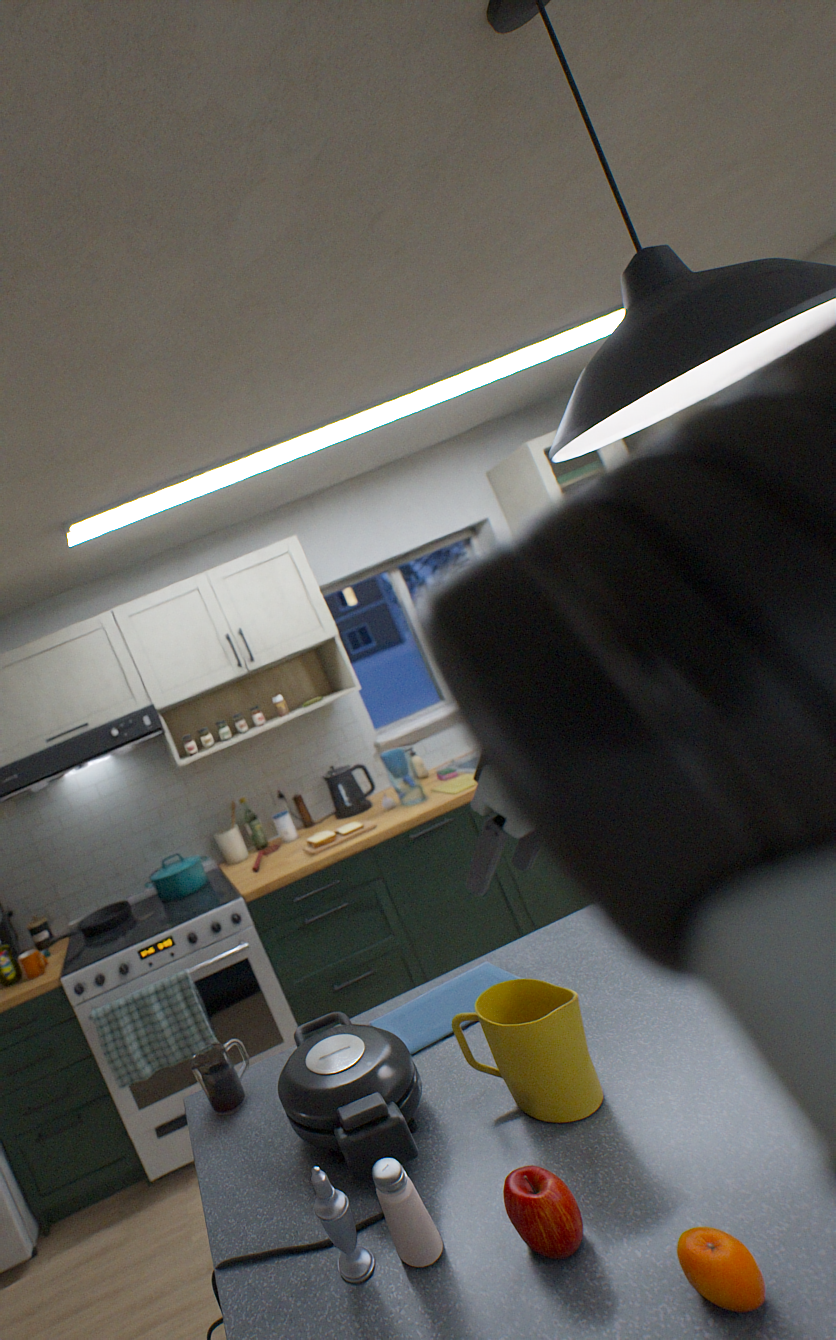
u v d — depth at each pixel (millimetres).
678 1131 801
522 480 3064
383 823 2627
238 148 997
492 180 1342
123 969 2391
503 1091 974
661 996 1033
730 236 2196
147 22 772
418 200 1302
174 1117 2423
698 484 106
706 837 101
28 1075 2433
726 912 101
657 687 105
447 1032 1151
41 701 2763
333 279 1447
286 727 3160
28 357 1273
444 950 2573
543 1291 689
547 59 1091
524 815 115
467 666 121
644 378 838
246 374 1712
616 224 1763
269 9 817
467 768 3059
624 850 105
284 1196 950
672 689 100
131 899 3037
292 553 2852
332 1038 1077
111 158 923
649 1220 715
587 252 1853
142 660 2792
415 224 1376
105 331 1293
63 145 874
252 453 2266
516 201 1453
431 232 1429
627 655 109
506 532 3276
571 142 1333
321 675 3168
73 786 3076
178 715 3111
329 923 2540
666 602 102
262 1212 938
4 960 2565
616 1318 641
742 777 97
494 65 1055
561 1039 868
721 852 101
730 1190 712
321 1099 956
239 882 2658
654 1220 713
